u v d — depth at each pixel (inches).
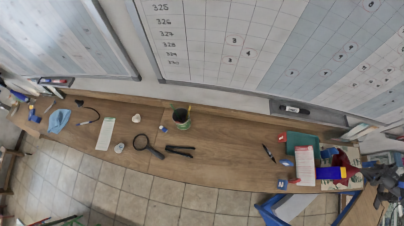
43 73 18.46
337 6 4.61
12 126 52.67
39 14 6.90
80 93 25.77
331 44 7.02
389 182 8.63
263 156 21.23
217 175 20.23
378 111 11.22
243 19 7.66
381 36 4.38
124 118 24.61
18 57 13.19
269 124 23.62
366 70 7.33
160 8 7.72
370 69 7.02
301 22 6.56
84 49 12.12
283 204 40.07
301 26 6.81
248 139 22.56
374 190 16.70
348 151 20.34
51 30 9.03
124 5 7.97
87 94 25.62
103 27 9.23
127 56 13.38
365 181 18.78
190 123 23.07
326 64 8.78
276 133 22.85
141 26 9.17
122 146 21.45
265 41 8.85
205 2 7.04
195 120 24.22
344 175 14.28
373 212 14.57
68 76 18.45
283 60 10.04
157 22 8.88
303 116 14.97
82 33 9.88
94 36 10.33
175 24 8.93
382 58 5.57
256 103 19.05
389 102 8.90
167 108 25.33
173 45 10.99
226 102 20.55
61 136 22.98
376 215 14.03
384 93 8.28
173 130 23.49
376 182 10.48
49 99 27.60
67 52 12.59
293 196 40.94
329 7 4.91
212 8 7.36
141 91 21.83
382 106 10.07
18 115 34.73
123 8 8.22
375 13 3.55
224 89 16.04
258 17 7.25
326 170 16.40
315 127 21.10
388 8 2.78
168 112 24.98
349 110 13.48
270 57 10.16
